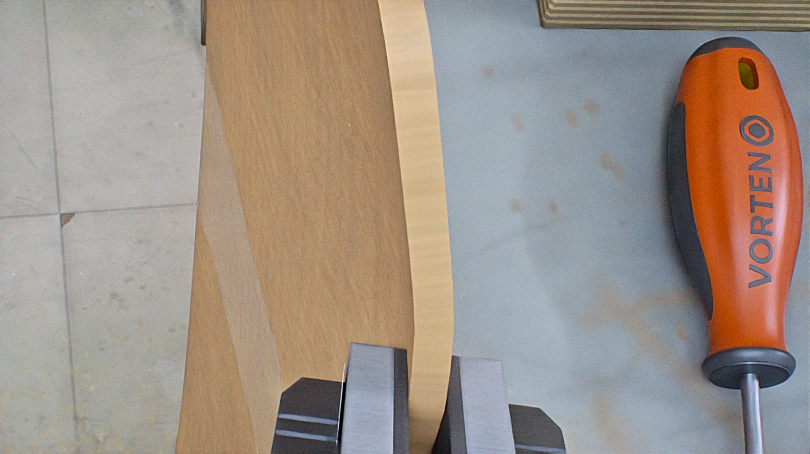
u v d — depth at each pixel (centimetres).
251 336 34.6
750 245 30.3
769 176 30.8
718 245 30.6
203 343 42.7
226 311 38.6
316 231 25.4
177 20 125.6
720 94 31.7
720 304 30.4
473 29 34.1
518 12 34.5
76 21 124.0
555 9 33.7
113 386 112.1
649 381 31.4
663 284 32.3
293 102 26.1
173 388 112.8
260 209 31.5
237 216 35.3
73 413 110.8
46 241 115.8
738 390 31.6
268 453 33.2
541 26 34.5
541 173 32.9
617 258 32.4
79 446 109.9
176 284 116.2
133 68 123.1
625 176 33.3
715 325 30.4
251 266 33.6
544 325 31.5
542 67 34.0
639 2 33.8
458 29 34.1
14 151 118.4
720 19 34.8
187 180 119.9
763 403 31.6
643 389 31.3
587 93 34.0
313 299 26.2
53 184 117.8
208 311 41.5
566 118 33.6
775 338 30.0
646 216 32.9
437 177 14.5
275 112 28.3
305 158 25.6
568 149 33.3
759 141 31.1
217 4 35.9
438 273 15.2
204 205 40.9
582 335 31.5
